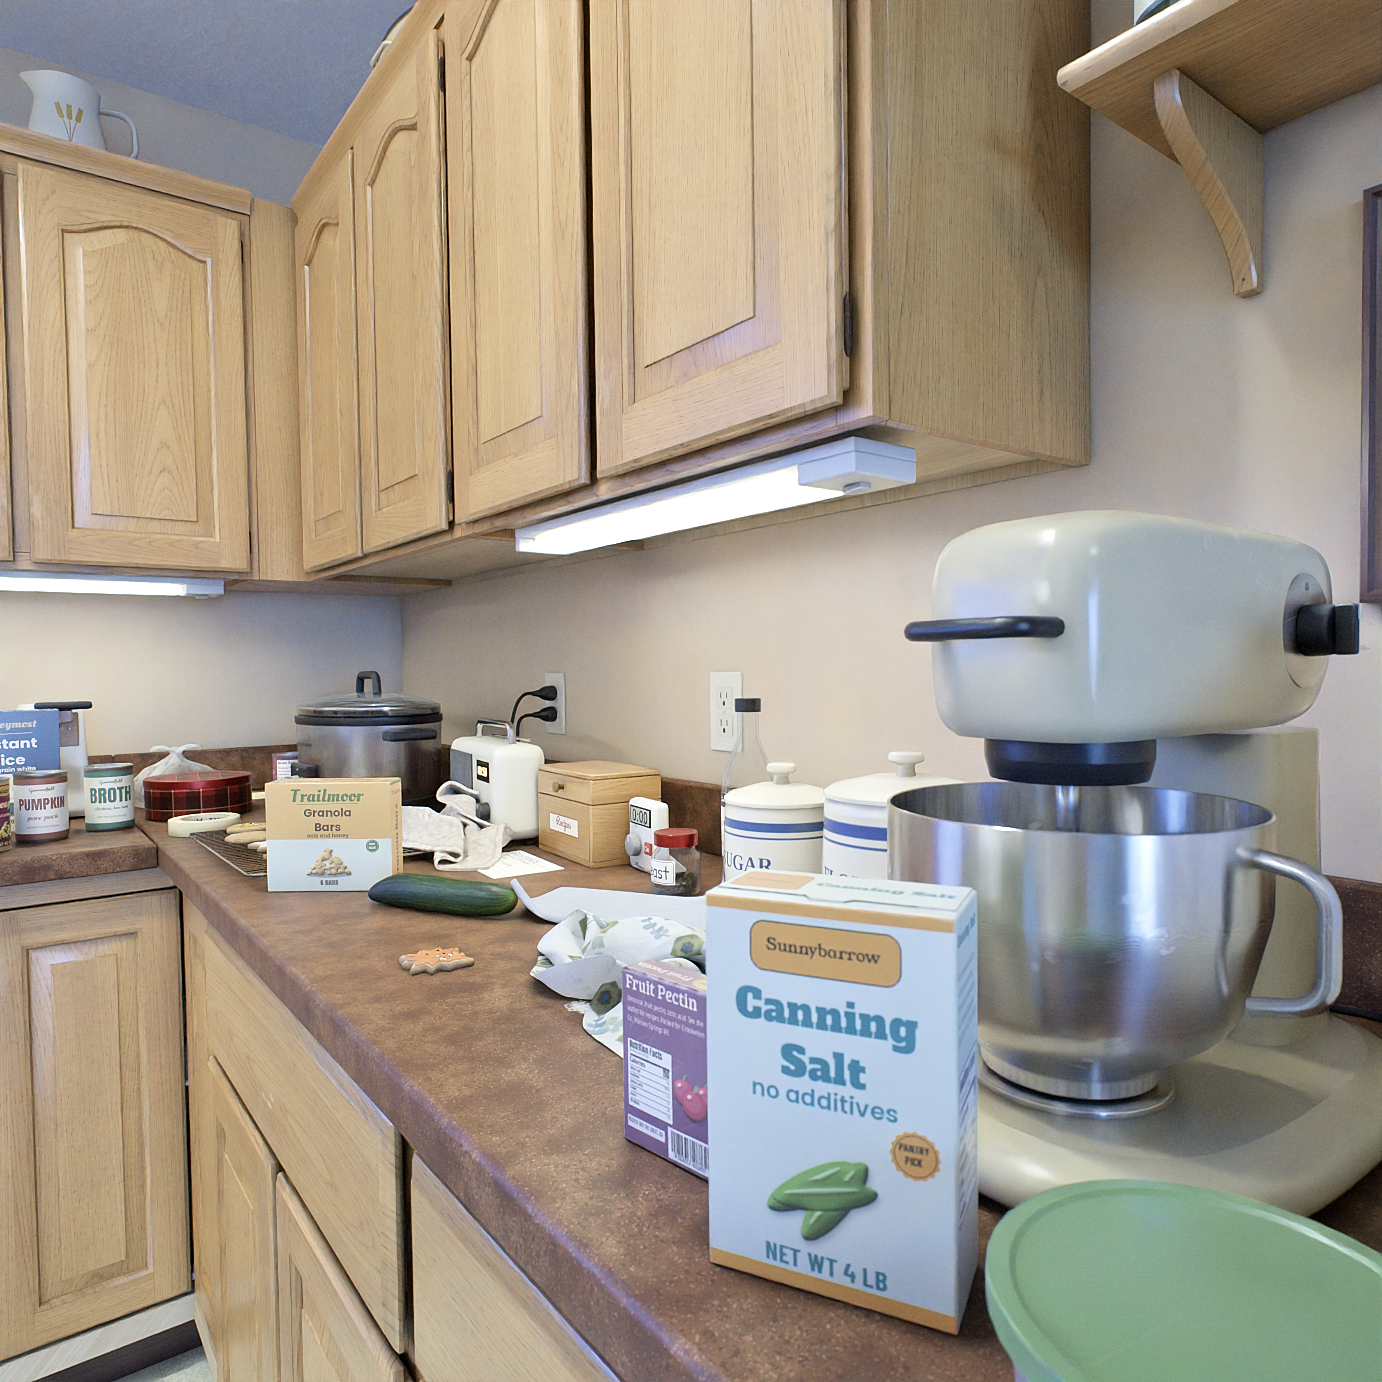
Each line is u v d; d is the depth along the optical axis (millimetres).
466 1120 560
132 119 1994
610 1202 472
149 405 1738
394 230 1424
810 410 730
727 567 1323
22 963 1416
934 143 739
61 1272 1454
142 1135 1522
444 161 1304
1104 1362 258
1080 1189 340
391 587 2096
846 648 1145
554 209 1032
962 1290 383
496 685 1934
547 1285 458
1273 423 761
